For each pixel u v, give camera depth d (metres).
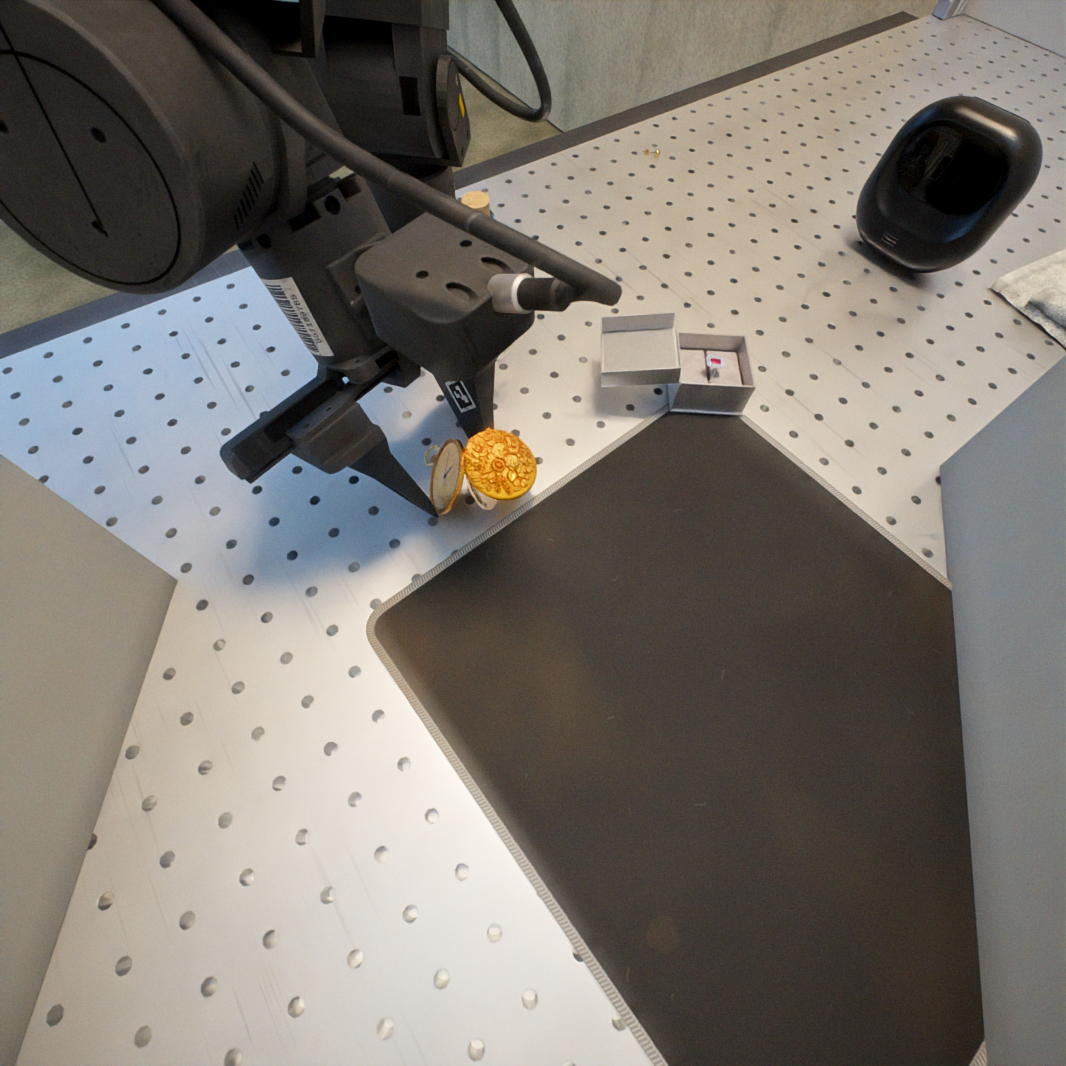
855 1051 0.200
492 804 0.235
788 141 0.509
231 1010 0.202
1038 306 0.391
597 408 0.347
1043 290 0.387
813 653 0.271
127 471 0.313
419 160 0.338
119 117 0.118
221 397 0.342
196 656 0.264
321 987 0.206
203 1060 0.195
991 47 0.620
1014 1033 0.192
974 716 0.250
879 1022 0.204
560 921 0.216
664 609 0.280
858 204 0.416
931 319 0.396
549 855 0.226
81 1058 0.195
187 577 0.283
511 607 0.278
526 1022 0.203
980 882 0.223
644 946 0.213
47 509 0.201
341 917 0.217
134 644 0.250
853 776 0.245
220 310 0.379
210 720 0.250
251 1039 0.198
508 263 0.167
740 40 1.323
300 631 0.271
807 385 0.362
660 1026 0.201
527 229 0.433
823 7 1.152
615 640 0.271
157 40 0.122
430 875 0.224
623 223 0.444
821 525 0.307
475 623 0.273
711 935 0.215
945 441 0.342
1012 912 0.205
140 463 0.316
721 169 0.483
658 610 0.280
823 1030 0.202
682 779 0.242
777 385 0.361
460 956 0.212
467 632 0.271
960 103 0.352
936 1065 0.199
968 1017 0.205
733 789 0.241
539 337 0.375
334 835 0.230
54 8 0.106
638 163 0.483
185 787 0.237
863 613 0.282
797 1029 0.202
